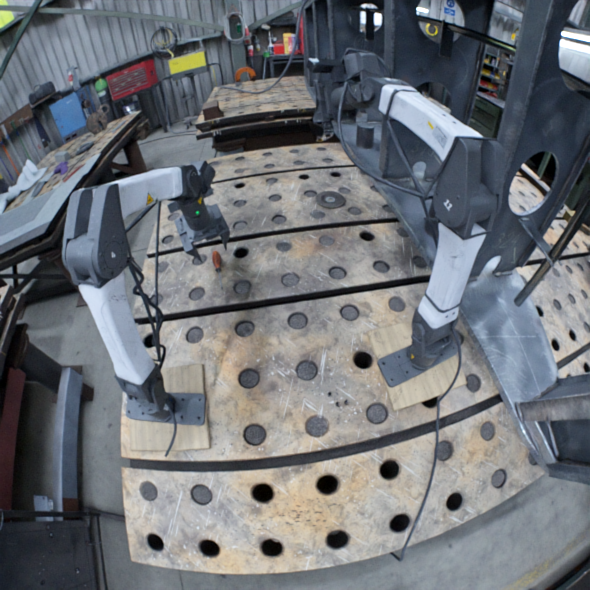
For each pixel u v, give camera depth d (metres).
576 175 0.368
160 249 0.855
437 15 2.678
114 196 0.292
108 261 0.306
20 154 3.358
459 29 0.418
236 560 0.356
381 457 0.478
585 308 0.617
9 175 3.378
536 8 0.136
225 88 2.370
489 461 0.428
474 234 0.325
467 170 0.259
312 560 0.355
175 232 0.899
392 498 0.422
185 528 0.394
